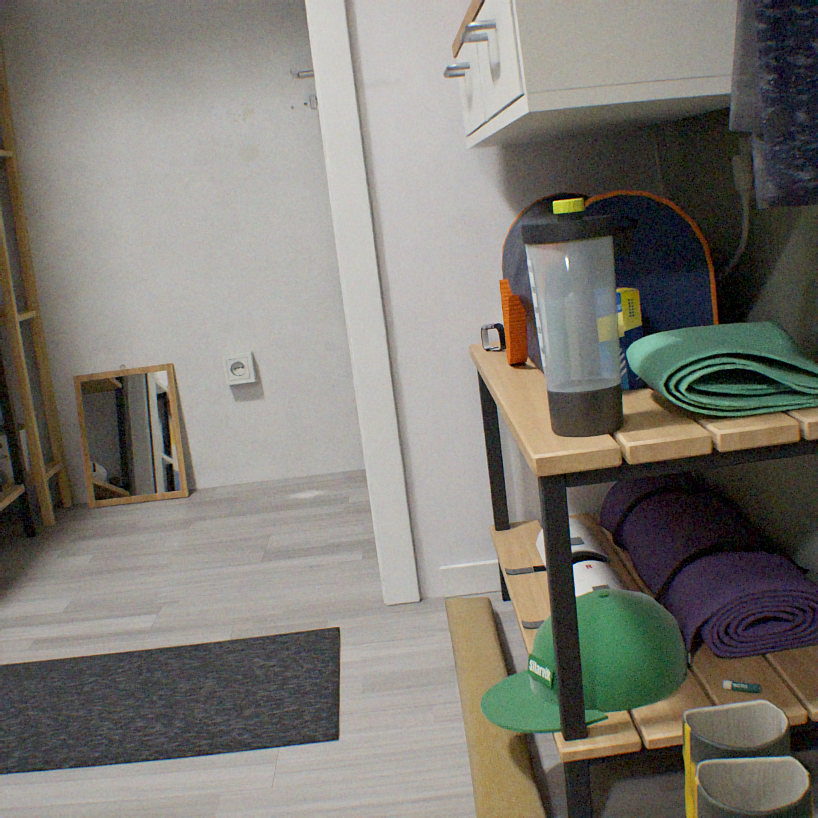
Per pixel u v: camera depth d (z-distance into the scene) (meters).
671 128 1.805
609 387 1.117
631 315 1.313
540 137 1.645
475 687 1.445
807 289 1.288
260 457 3.017
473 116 1.586
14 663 1.879
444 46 1.817
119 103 2.829
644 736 1.142
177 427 2.946
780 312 1.398
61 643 1.968
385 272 1.887
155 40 2.801
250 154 2.864
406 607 1.965
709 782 0.868
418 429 1.939
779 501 1.495
